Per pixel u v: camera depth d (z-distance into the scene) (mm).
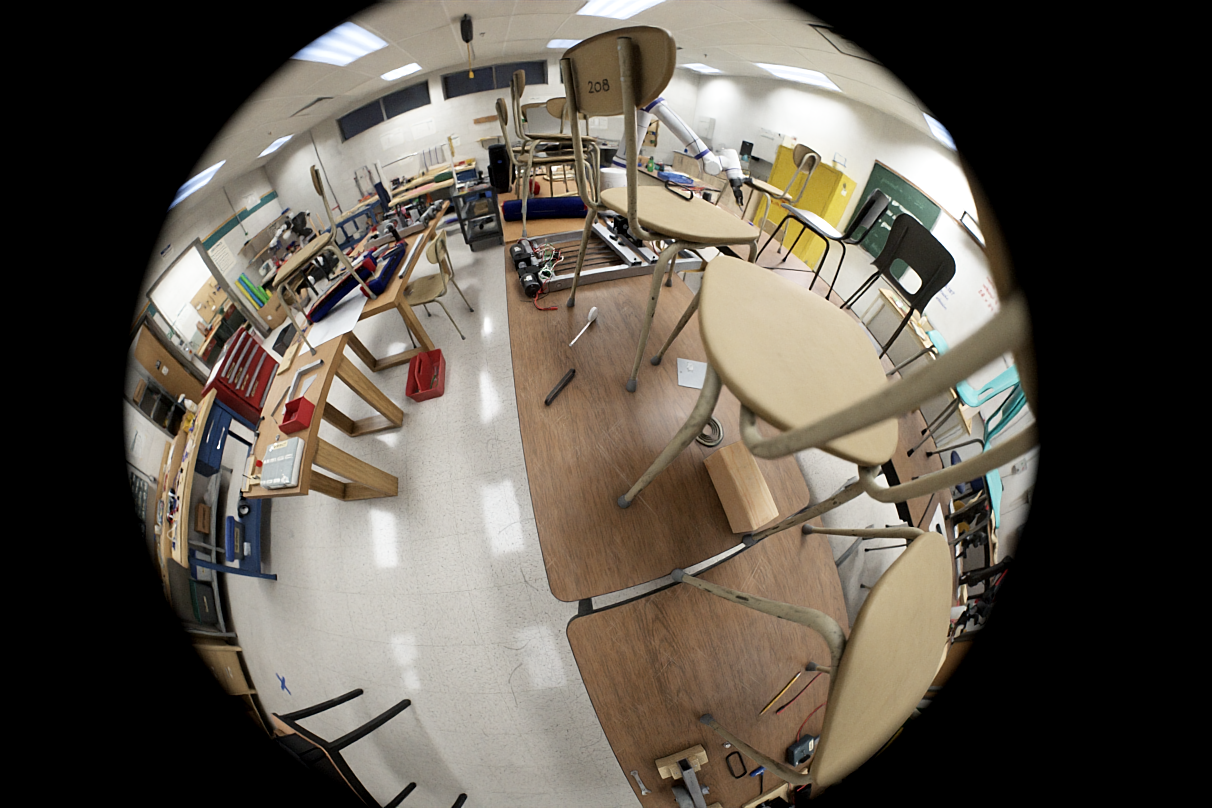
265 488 506
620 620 441
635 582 484
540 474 609
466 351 1776
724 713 279
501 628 943
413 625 894
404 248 1224
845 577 913
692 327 860
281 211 1823
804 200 1882
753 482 501
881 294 1410
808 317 296
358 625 821
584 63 183
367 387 1150
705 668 362
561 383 700
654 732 274
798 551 482
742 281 323
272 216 1641
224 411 719
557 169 2137
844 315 310
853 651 85
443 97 1844
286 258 2115
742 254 1210
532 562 1120
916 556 114
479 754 477
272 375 1269
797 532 508
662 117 759
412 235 1430
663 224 414
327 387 786
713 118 2505
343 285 925
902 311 1251
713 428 666
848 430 105
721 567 488
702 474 604
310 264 2838
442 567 1078
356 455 1361
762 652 359
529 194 1562
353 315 968
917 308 475
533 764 473
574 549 523
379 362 1682
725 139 2682
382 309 1008
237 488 1064
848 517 1112
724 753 191
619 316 879
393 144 2229
